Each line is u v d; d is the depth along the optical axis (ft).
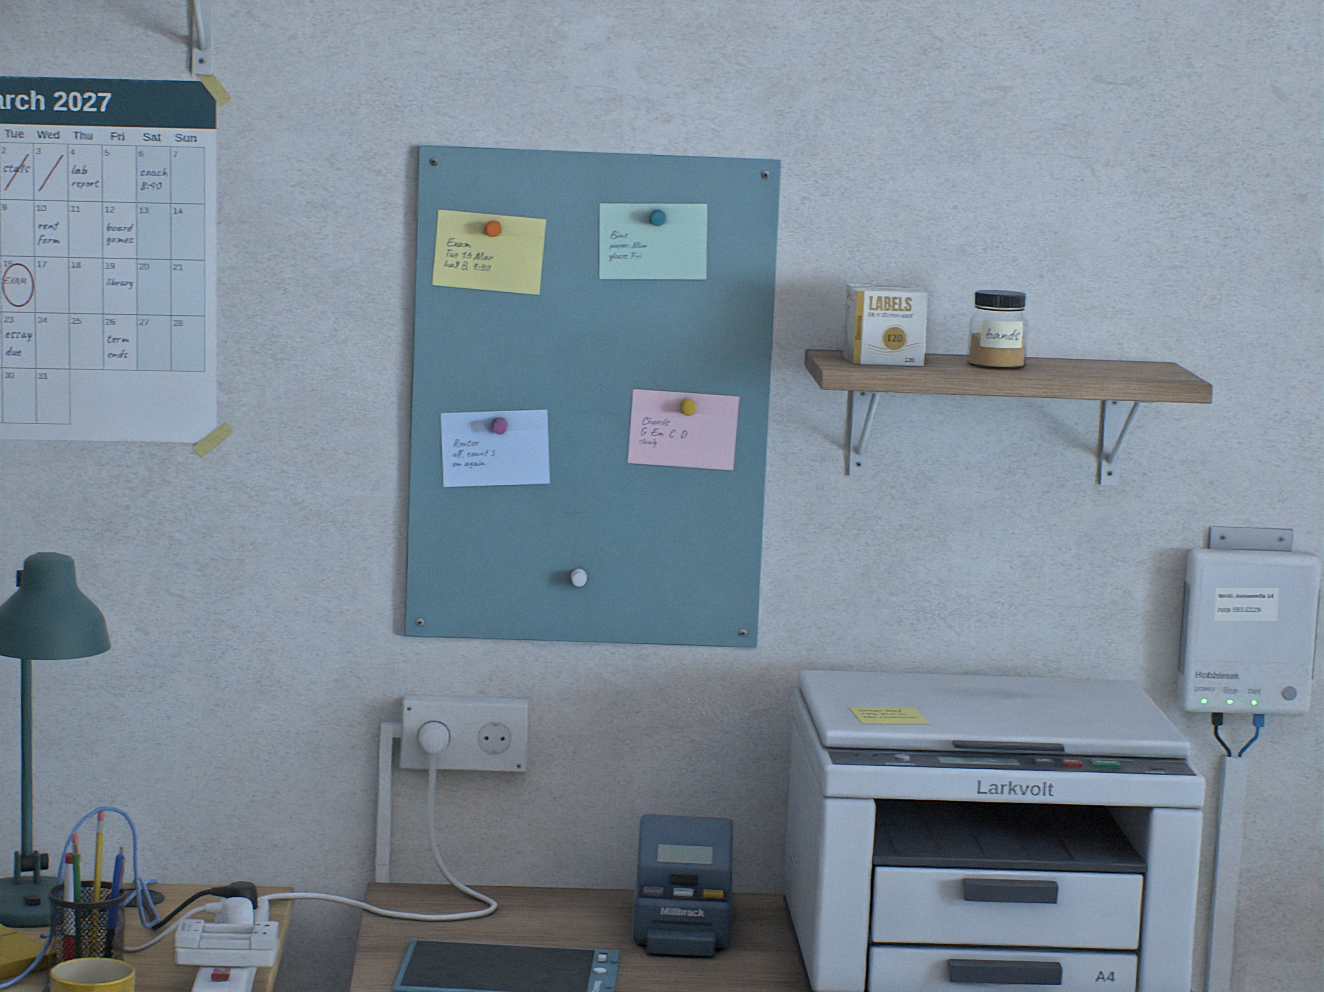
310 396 11.659
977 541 11.872
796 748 11.511
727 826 11.475
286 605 11.795
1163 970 10.724
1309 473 11.883
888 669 11.945
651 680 11.910
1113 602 11.938
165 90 11.433
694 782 11.989
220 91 11.441
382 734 11.843
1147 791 10.608
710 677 11.919
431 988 10.656
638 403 11.676
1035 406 11.789
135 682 11.821
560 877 12.032
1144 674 11.994
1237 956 12.212
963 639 11.937
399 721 11.894
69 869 10.553
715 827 11.465
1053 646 11.958
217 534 11.735
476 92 11.487
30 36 11.380
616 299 11.606
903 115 11.573
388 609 11.816
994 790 10.583
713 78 11.517
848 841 10.592
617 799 11.987
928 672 11.954
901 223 11.644
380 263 11.583
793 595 11.877
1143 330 11.756
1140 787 10.604
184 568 11.752
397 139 11.505
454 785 11.949
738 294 11.624
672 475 11.734
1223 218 11.695
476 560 11.757
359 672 11.854
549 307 11.600
